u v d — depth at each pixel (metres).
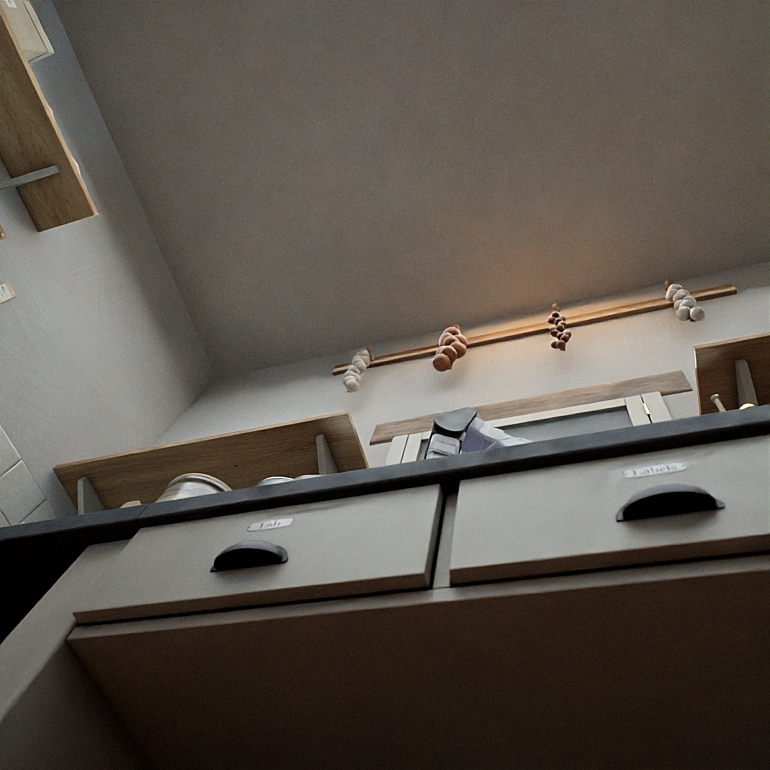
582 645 0.644
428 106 2.445
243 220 2.758
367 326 2.889
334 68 2.436
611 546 0.622
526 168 2.490
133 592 0.780
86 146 2.523
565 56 2.303
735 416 0.736
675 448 0.736
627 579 0.605
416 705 0.722
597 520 0.662
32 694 0.711
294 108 2.523
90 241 2.444
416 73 2.401
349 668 0.712
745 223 2.457
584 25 2.252
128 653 0.760
